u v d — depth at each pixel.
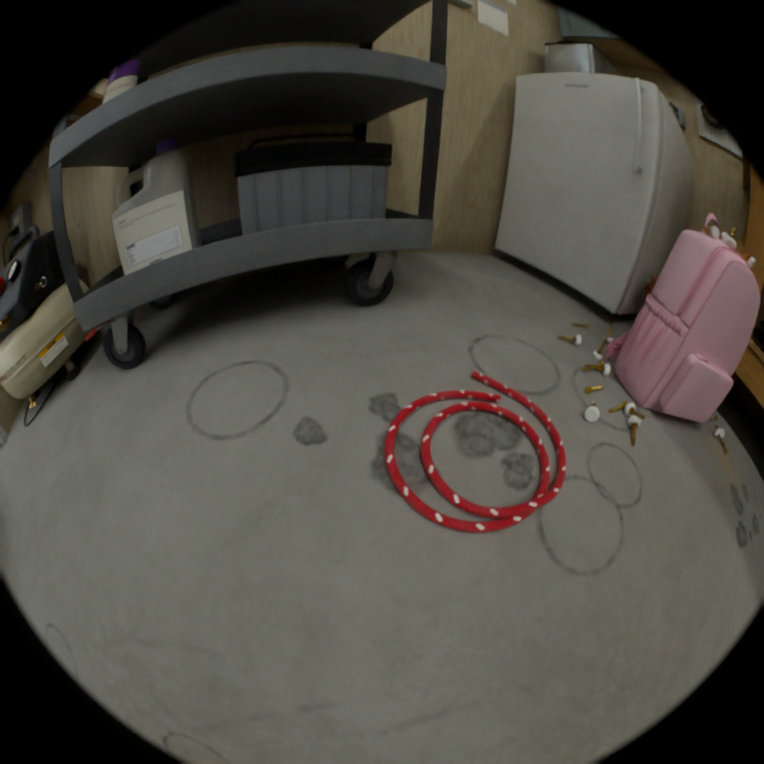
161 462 0.247
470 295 0.616
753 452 0.239
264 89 0.178
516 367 0.413
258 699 0.090
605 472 0.267
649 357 0.318
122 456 0.239
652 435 0.310
